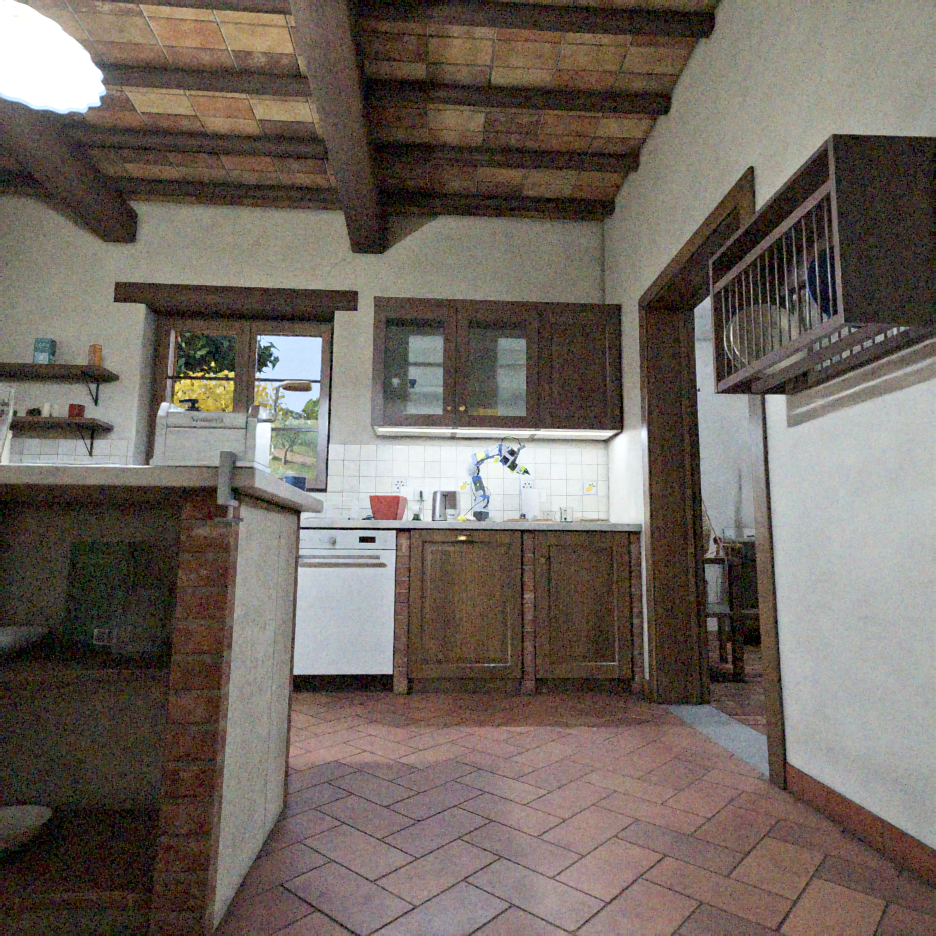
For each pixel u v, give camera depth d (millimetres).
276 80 2968
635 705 3050
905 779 1515
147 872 1254
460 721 2725
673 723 2740
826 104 1863
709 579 5436
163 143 3390
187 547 1253
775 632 2051
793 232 1595
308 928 1241
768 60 2192
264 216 4115
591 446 4040
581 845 1595
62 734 1570
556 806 1833
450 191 3914
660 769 2159
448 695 3214
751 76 2305
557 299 4159
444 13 2559
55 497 1492
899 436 1544
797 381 1922
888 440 1580
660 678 3099
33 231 4012
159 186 3828
